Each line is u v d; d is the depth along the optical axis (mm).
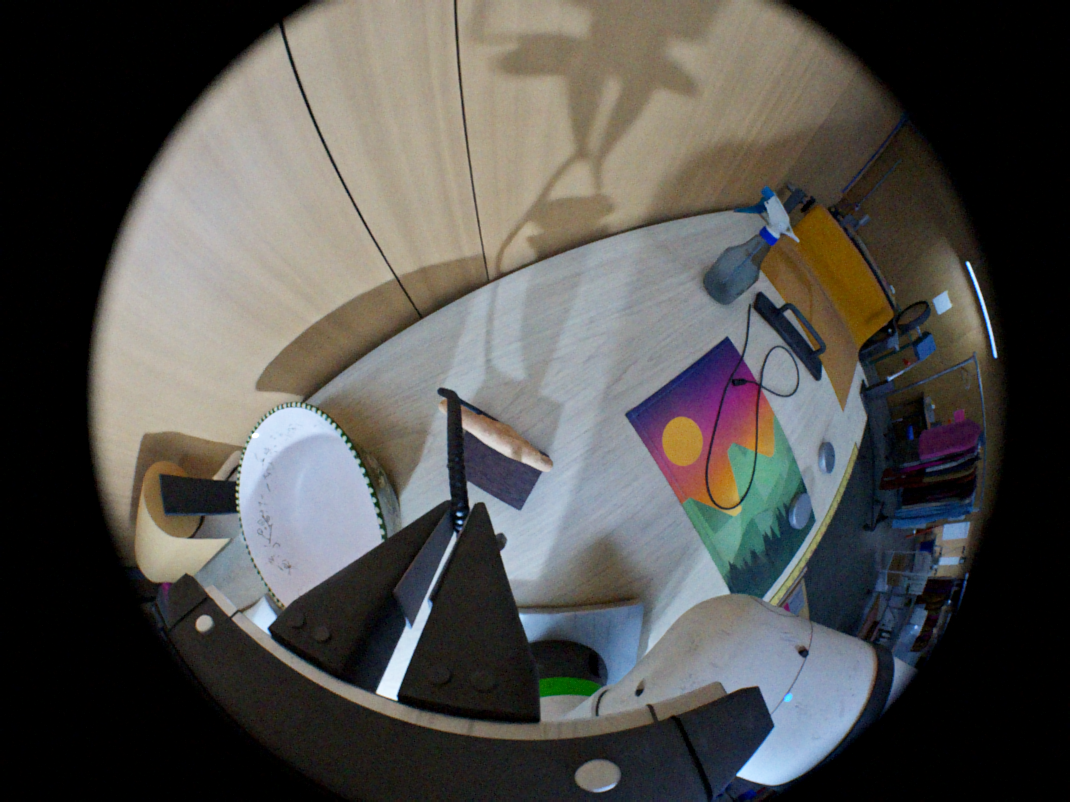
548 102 150
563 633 239
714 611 108
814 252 515
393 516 209
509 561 279
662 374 358
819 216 437
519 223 307
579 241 413
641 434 331
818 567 1065
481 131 157
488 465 288
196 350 98
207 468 182
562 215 332
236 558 194
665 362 364
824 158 344
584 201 322
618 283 395
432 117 120
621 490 312
